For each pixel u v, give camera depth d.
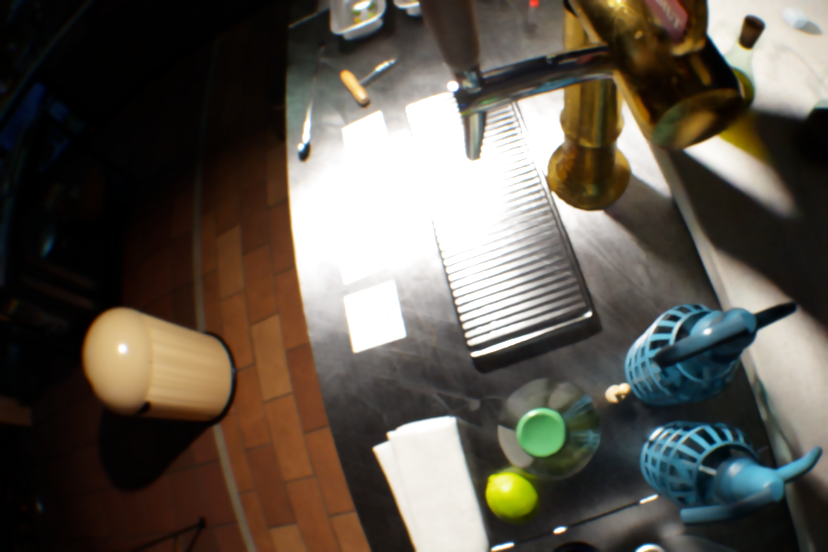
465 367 0.607
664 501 0.565
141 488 1.342
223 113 1.753
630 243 0.643
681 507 0.410
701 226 0.511
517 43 0.728
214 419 1.406
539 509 0.565
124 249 1.604
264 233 1.594
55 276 1.061
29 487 1.185
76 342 1.393
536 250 0.616
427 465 0.561
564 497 0.569
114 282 1.428
